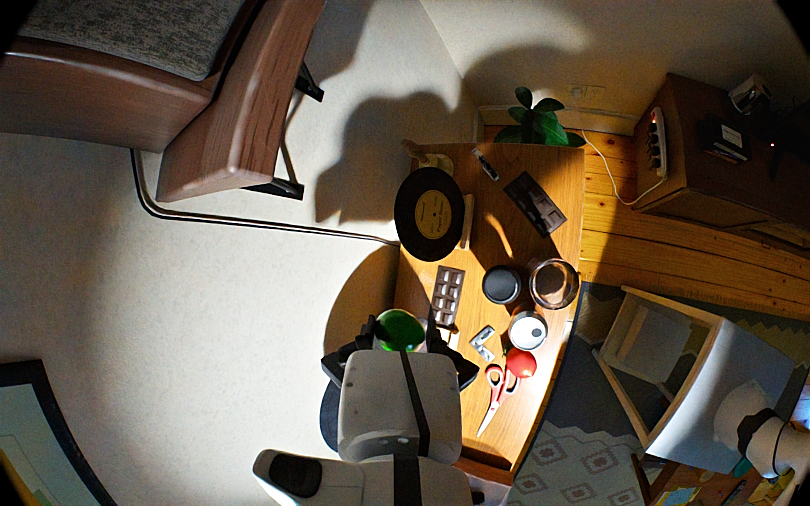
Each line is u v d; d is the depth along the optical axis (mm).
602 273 986
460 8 497
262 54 55
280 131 70
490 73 803
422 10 511
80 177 87
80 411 78
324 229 391
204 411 220
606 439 903
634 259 902
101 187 109
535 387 434
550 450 1058
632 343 725
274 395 329
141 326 158
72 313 90
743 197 295
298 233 345
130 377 141
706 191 380
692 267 728
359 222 470
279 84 64
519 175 445
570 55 562
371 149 461
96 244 113
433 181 424
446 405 162
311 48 276
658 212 719
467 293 506
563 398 1054
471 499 97
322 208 379
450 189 452
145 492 113
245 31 68
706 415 238
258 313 299
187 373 205
